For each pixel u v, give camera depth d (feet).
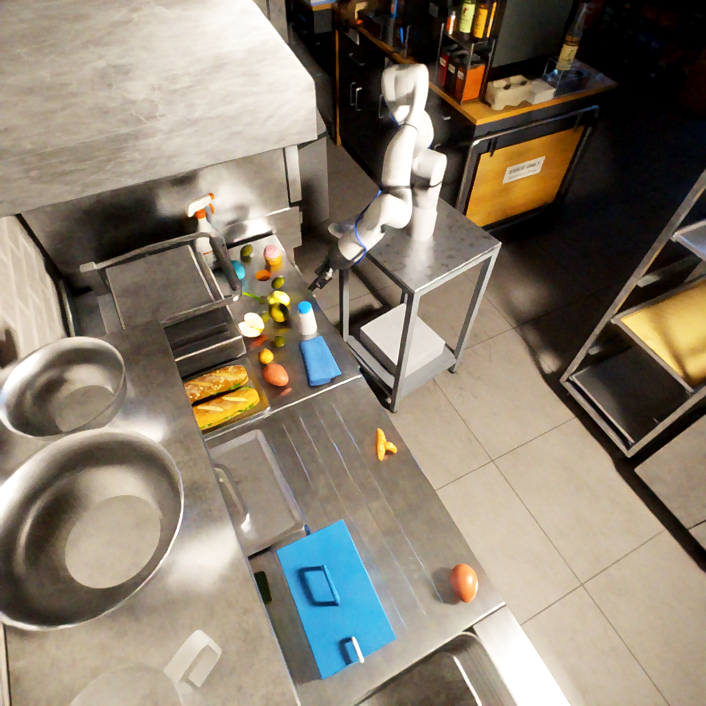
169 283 4.382
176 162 2.265
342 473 4.039
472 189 8.230
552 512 6.852
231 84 2.120
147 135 2.114
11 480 1.883
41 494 2.008
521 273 9.725
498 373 8.253
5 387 2.212
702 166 12.210
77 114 1.929
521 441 7.501
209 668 1.797
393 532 3.763
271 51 2.096
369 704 3.800
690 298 6.581
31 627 1.584
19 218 4.484
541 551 6.531
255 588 1.963
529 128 7.730
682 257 10.144
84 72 1.837
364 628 2.742
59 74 1.805
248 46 2.038
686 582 6.348
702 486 5.849
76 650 1.819
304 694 3.137
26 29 1.668
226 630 1.871
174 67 1.966
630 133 13.070
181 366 4.362
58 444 1.973
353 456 4.132
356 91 10.175
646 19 14.091
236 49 2.025
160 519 2.095
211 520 2.118
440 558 3.659
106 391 2.477
